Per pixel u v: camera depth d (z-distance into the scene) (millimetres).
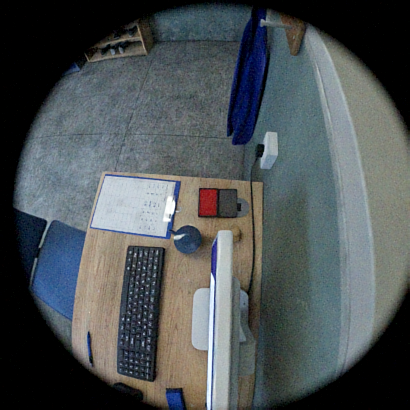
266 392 392
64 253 869
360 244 179
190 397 491
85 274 597
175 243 537
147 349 513
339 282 207
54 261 860
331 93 246
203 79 1805
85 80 1865
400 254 159
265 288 549
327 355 201
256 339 544
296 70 391
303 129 352
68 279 843
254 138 1033
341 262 209
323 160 271
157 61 1907
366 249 170
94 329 547
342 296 198
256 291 585
